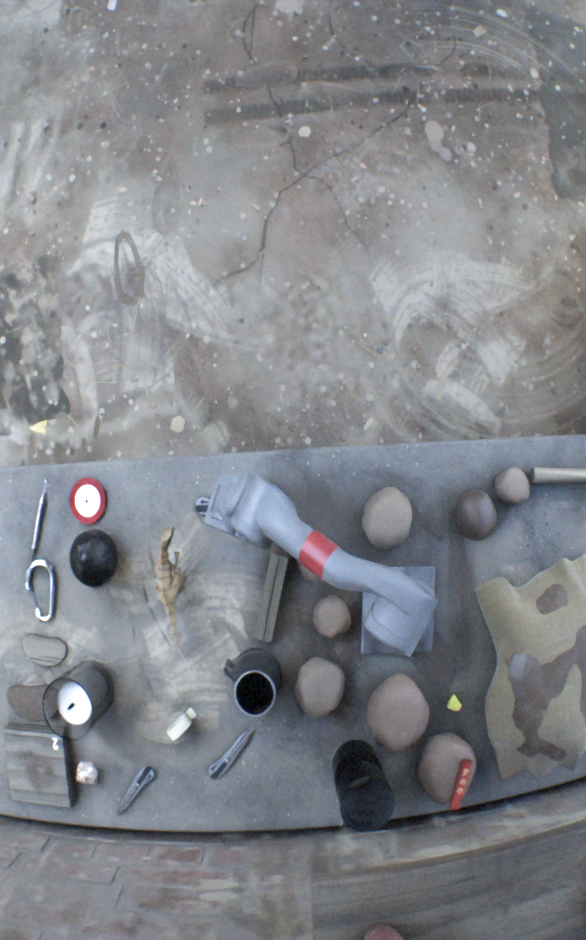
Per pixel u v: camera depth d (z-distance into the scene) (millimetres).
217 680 1192
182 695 1189
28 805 1163
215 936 832
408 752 1189
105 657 1189
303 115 2087
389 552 1214
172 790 1174
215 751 1182
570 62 2135
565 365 2045
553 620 1098
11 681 1181
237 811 1174
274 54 2105
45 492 1209
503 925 665
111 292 2031
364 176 2075
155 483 1215
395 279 2050
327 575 743
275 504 803
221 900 940
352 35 2118
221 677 1193
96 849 1112
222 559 1208
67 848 1098
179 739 1182
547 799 1180
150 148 2069
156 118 2078
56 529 1205
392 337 2038
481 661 1203
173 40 2104
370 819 1027
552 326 2054
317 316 2037
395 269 2053
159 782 1175
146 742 1180
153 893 959
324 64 2105
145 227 2048
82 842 1133
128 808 1169
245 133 2077
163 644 1194
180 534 1209
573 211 2087
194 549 1207
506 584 1173
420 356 2035
